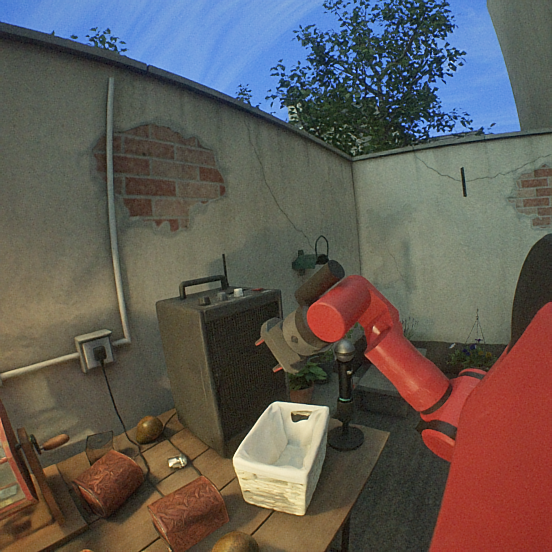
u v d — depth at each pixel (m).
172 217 1.031
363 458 0.603
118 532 0.399
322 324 0.401
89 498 0.426
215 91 1.155
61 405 0.668
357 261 2.573
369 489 1.169
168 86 0.986
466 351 1.781
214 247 1.201
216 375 0.658
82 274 0.757
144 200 0.933
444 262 2.158
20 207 0.605
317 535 0.404
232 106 1.287
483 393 0.092
